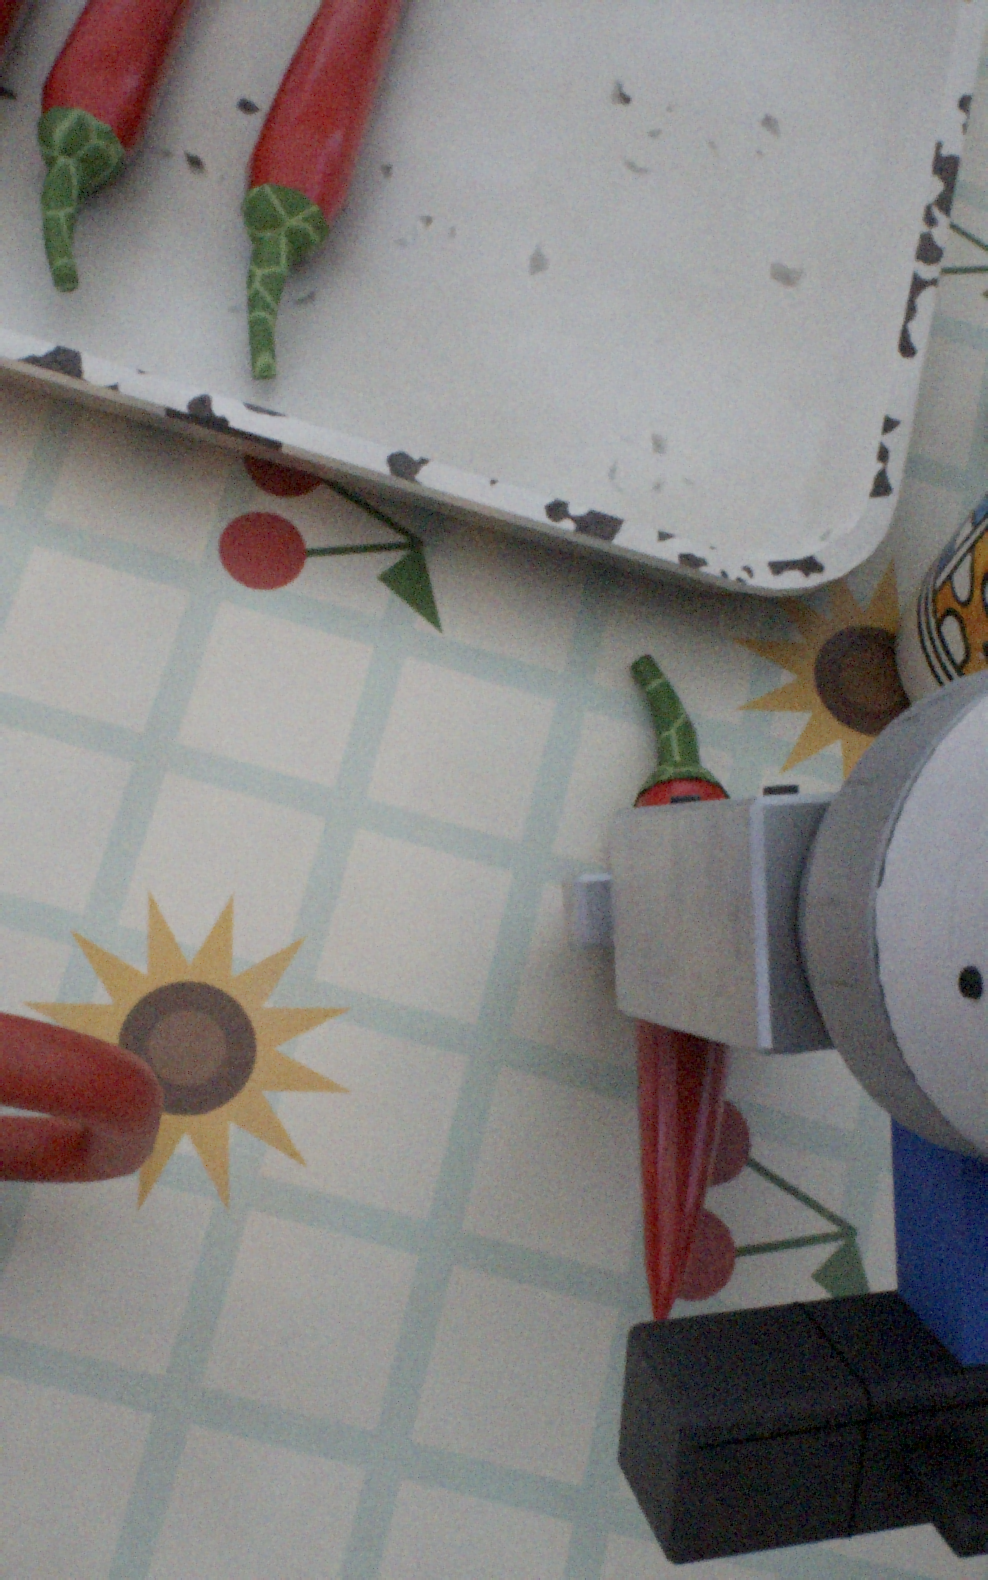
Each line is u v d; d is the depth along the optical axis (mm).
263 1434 343
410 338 417
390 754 389
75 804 374
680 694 405
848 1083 384
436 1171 364
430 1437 348
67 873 369
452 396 414
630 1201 369
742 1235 371
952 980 187
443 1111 368
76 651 384
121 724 381
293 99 398
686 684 406
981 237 457
